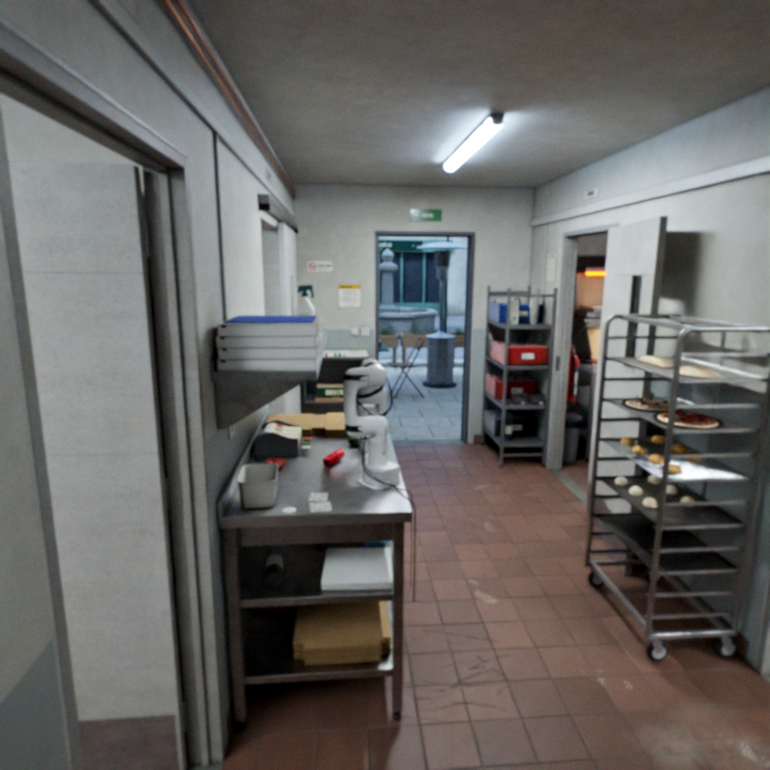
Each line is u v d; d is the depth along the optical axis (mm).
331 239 5224
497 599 3038
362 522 2014
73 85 950
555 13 1734
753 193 2500
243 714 2148
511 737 2144
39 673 825
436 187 5212
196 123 1752
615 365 3527
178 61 1567
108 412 1685
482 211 5294
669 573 2489
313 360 1922
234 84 2389
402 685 2186
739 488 2607
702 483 2874
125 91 1178
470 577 3254
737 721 2232
